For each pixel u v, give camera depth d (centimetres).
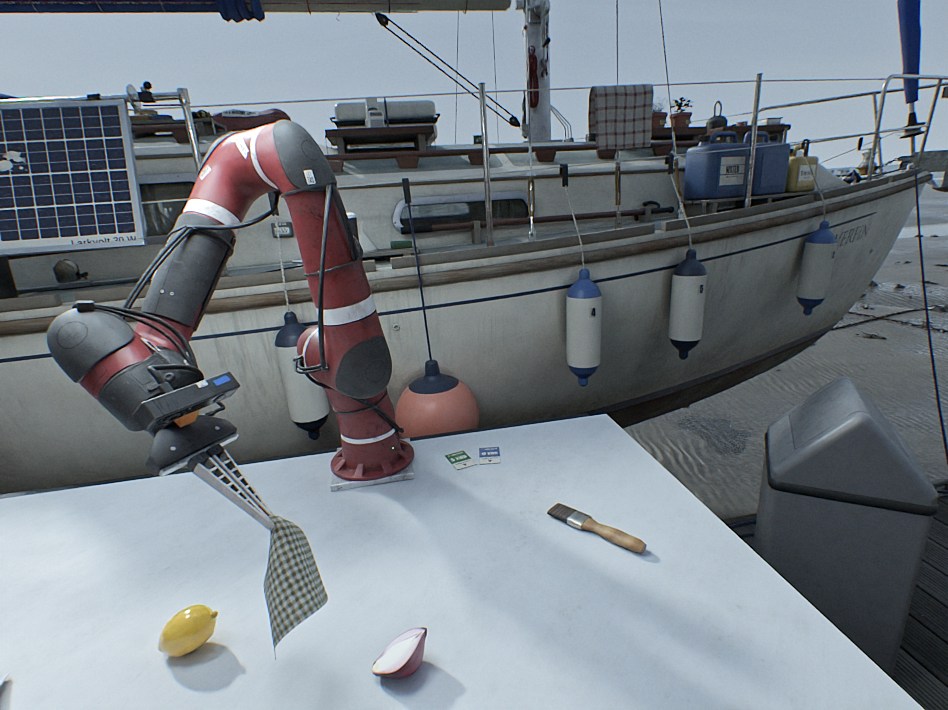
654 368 267.9
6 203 157.1
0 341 171.8
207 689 70.9
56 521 113.7
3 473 197.2
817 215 270.5
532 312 212.7
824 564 143.5
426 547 97.2
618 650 72.7
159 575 94.3
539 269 205.1
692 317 227.4
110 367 62.9
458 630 77.9
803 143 266.9
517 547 95.5
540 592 84.3
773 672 68.0
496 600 83.2
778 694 65.0
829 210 274.7
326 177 84.2
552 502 108.8
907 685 147.4
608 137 211.2
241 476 65.4
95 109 159.3
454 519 105.1
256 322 185.1
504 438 139.2
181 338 71.4
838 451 132.8
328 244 85.4
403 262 191.9
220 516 111.6
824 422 140.1
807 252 271.7
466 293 201.2
